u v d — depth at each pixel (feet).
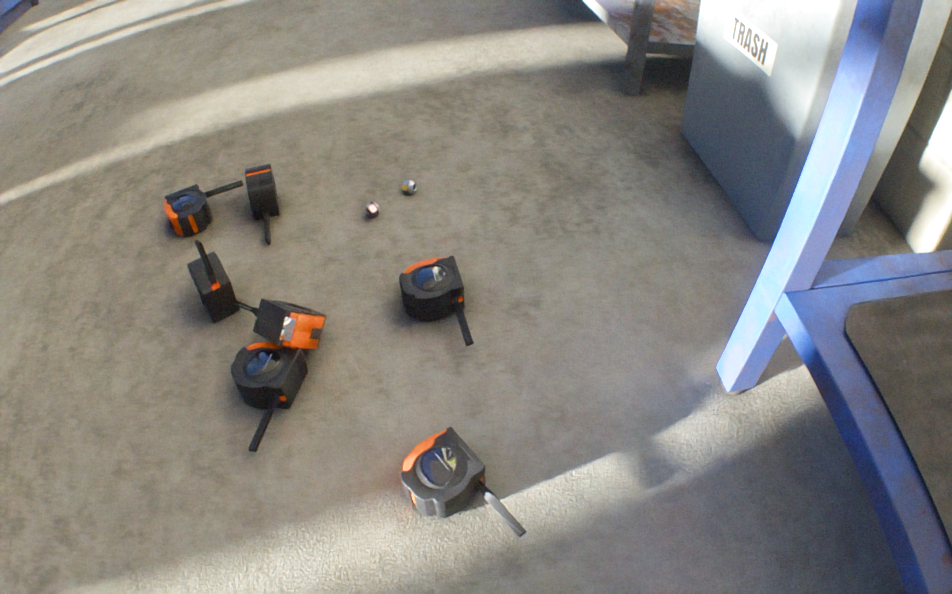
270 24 5.276
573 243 3.100
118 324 2.616
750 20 2.792
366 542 1.992
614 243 3.114
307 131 3.803
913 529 1.322
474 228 3.153
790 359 2.608
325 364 2.523
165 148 3.702
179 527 1.956
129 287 2.790
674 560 1.959
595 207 3.316
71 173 3.539
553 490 2.162
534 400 2.438
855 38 1.360
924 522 1.333
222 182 3.410
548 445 2.295
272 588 1.839
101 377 2.394
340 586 1.869
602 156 3.681
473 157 3.610
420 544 1.999
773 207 2.998
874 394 1.667
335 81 4.318
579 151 3.707
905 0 1.158
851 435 1.613
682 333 2.704
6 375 2.340
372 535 2.012
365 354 2.569
